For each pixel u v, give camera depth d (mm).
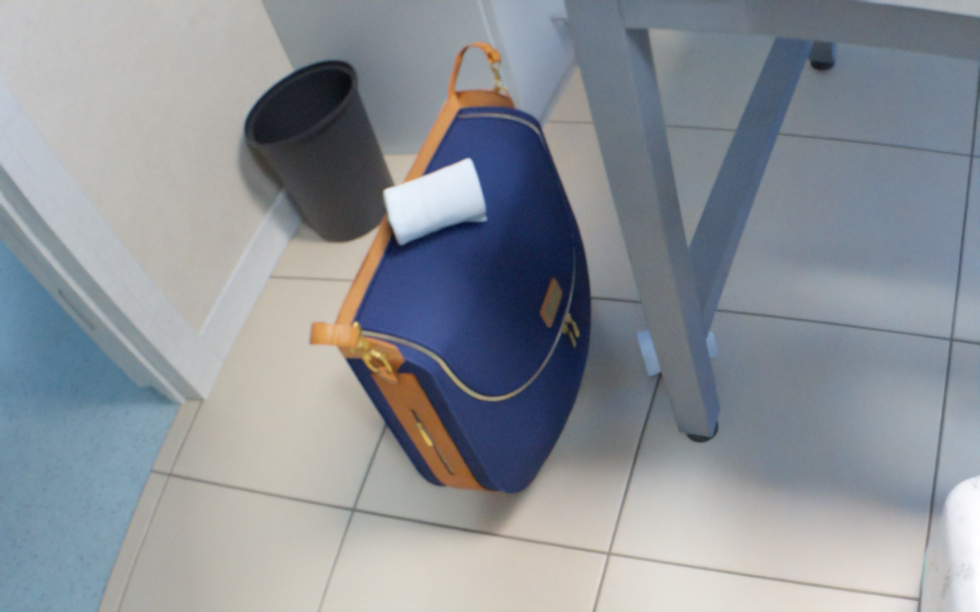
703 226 1077
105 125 854
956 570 735
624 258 1335
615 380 1237
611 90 663
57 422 1177
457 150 922
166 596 1058
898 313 1304
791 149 1450
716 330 1279
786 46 1247
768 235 1362
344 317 799
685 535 1140
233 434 1179
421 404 872
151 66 906
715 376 1245
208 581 1074
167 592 1061
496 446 982
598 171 1419
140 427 1178
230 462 1158
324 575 1090
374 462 1168
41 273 905
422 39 1194
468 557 1113
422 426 904
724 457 1190
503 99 952
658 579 1113
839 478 1183
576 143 1450
